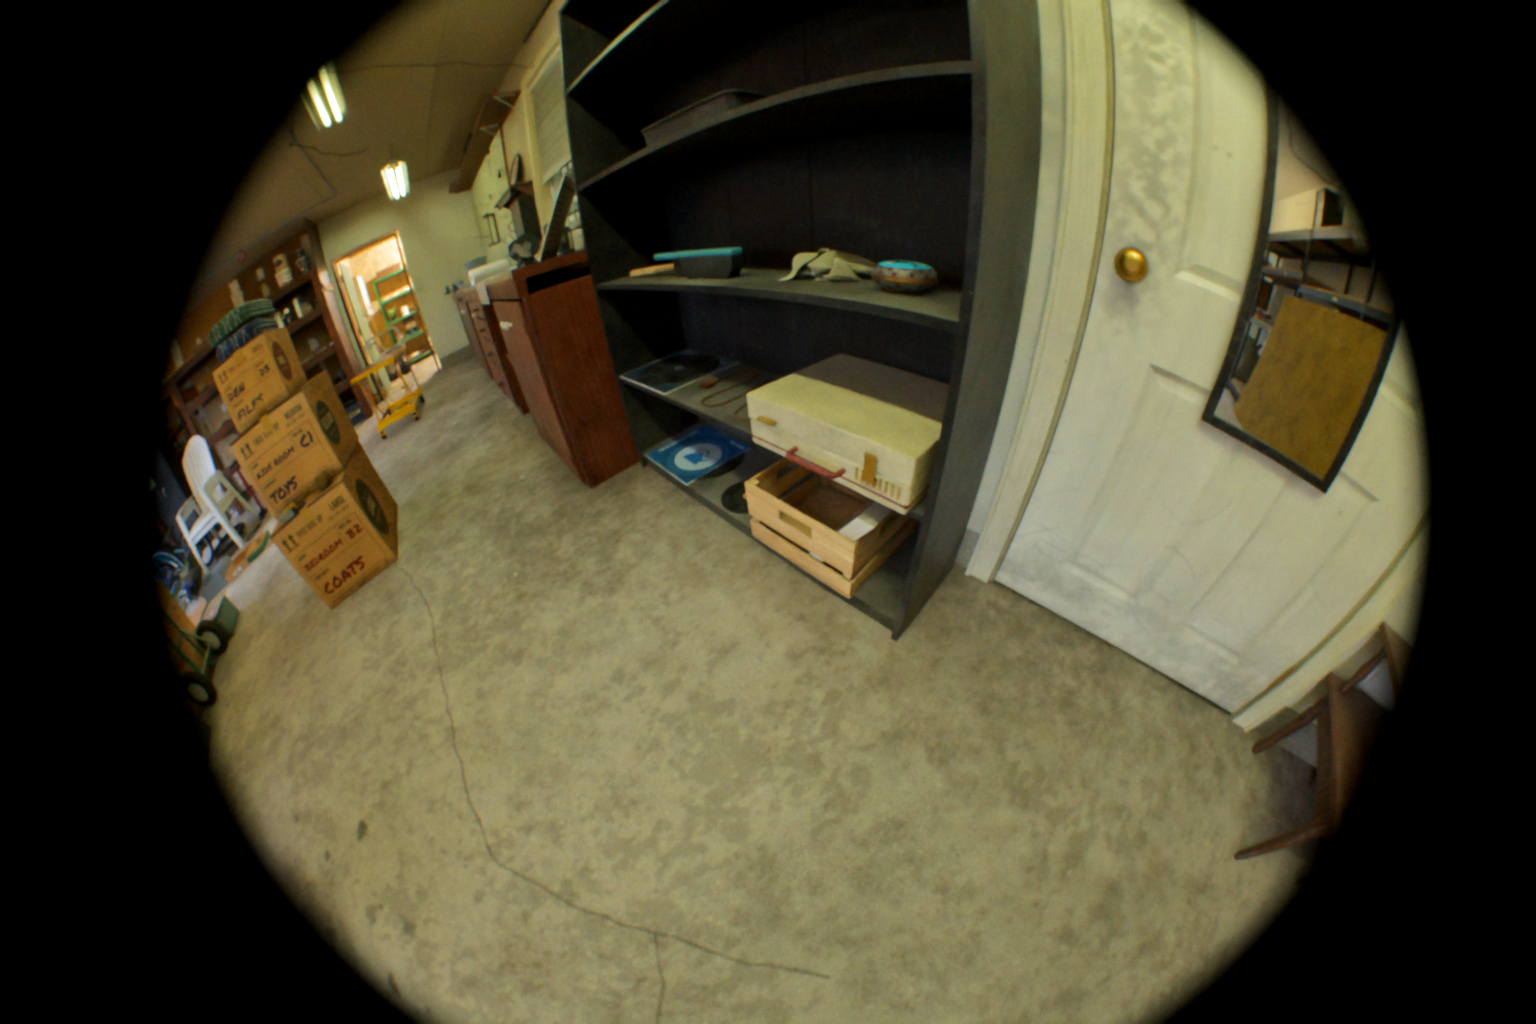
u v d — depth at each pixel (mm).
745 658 948
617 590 1124
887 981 366
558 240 1170
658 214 1143
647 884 527
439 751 675
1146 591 717
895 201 678
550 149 1505
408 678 824
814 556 1018
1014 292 560
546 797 645
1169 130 261
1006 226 429
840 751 756
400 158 1677
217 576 873
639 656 952
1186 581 622
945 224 642
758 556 1214
